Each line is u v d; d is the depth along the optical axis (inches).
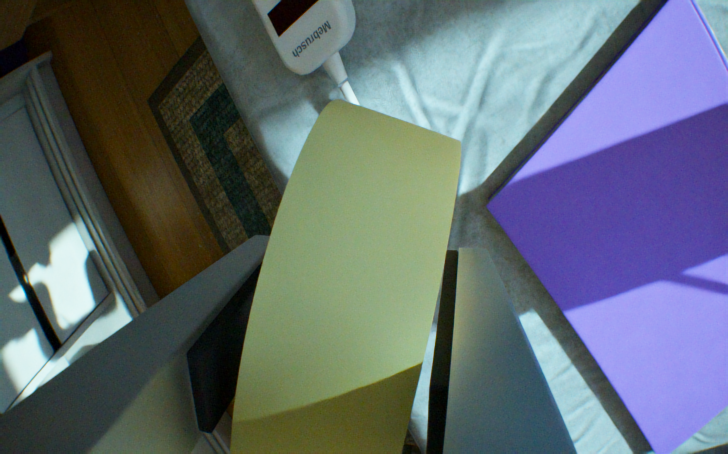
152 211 49.06
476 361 1.98
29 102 46.46
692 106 9.44
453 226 13.13
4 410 35.80
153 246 50.88
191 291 2.56
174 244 49.48
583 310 12.22
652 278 11.21
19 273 57.23
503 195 11.96
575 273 11.96
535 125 11.46
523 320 13.38
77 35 44.84
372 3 11.77
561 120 11.13
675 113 9.68
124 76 44.28
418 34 11.68
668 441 12.58
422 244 2.21
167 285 52.22
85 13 43.43
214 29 13.64
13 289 40.55
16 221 42.73
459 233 13.15
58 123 46.36
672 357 11.67
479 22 11.08
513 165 12.00
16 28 25.24
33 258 43.62
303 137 13.75
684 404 11.98
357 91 12.73
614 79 10.02
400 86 12.30
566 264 11.97
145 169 47.38
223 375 2.33
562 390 13.73
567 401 13.80
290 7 11.53
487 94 11.62
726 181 9.61
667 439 12.57
